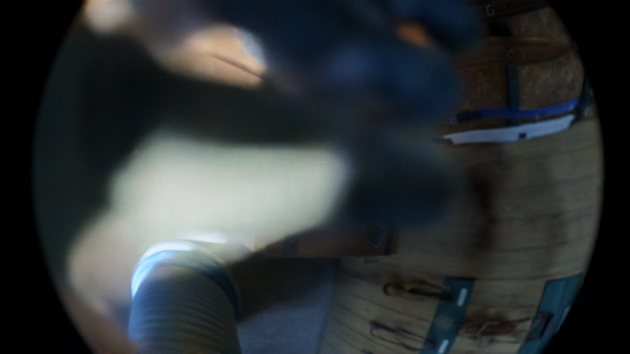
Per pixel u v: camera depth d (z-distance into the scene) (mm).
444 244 711
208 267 597
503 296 330
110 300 277
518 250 363
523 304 207
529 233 338
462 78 402
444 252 694
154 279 353
